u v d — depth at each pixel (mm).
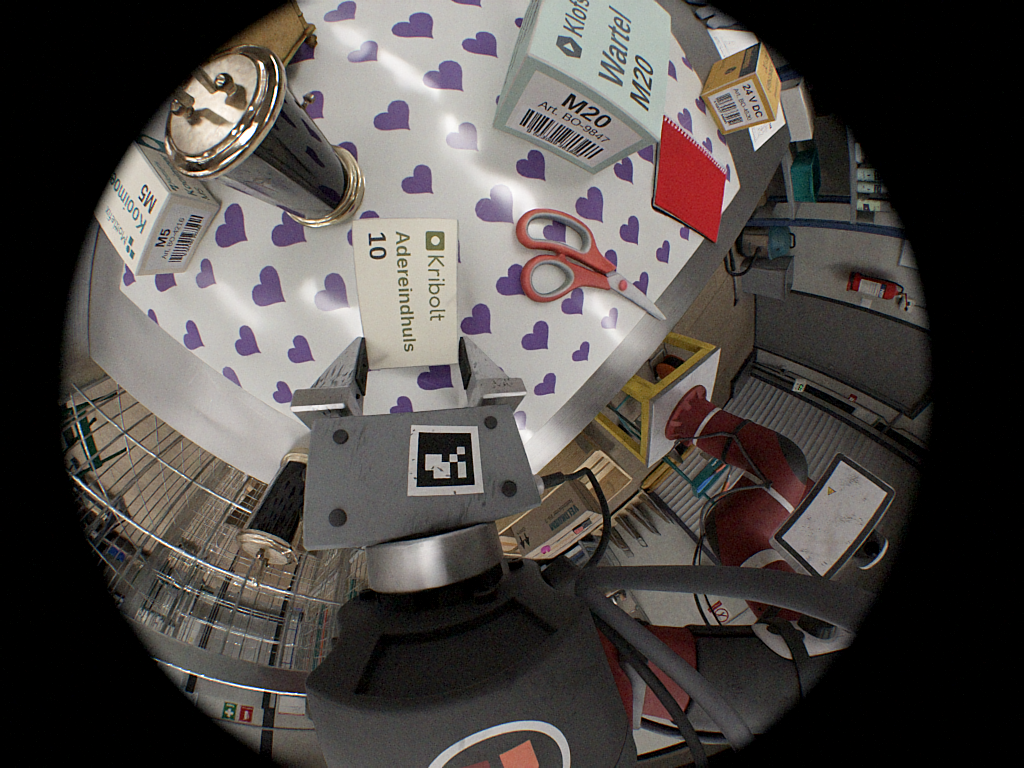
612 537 2535
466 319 168
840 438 1006
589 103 67
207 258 82
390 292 110
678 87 92
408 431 82
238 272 98
